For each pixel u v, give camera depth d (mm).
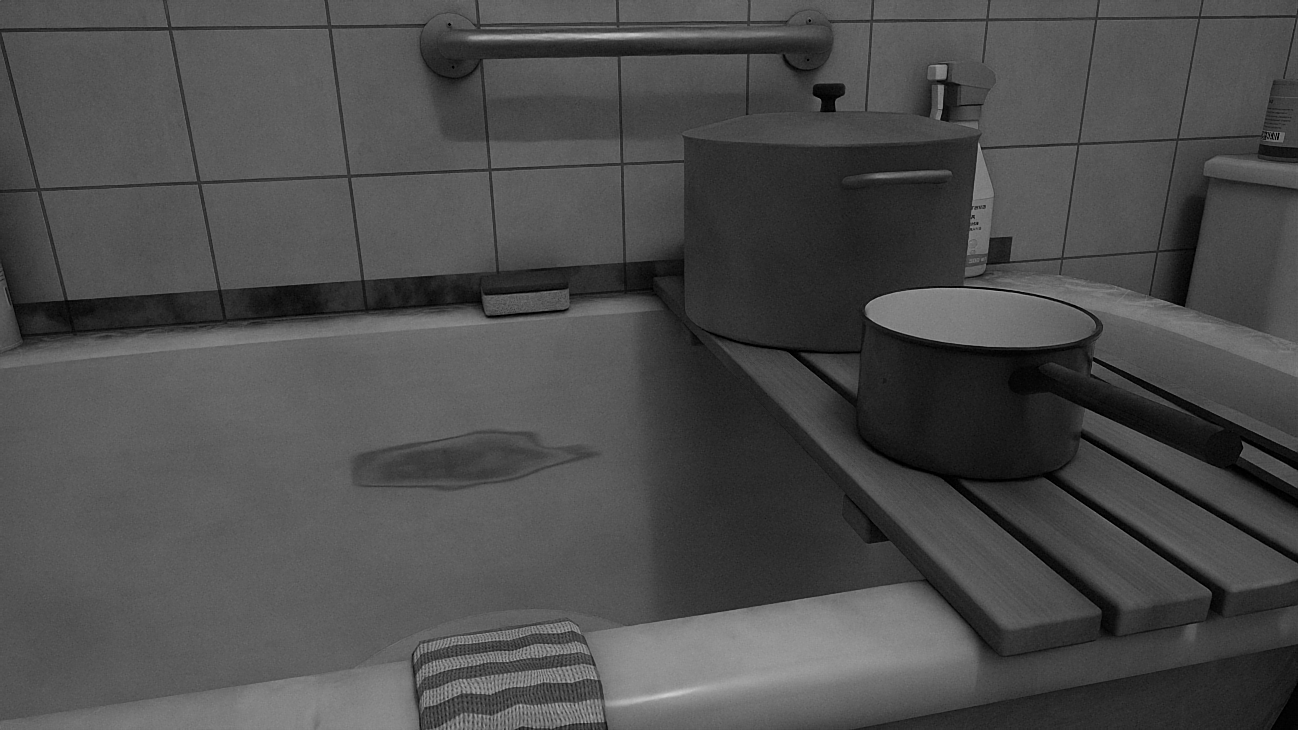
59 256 892
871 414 553
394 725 359
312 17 874
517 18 916
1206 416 583
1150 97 1112
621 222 1011
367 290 972
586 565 1043
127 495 899
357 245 954
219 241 922
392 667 396
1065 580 418
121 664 927
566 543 1032
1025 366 486
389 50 899
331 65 891
